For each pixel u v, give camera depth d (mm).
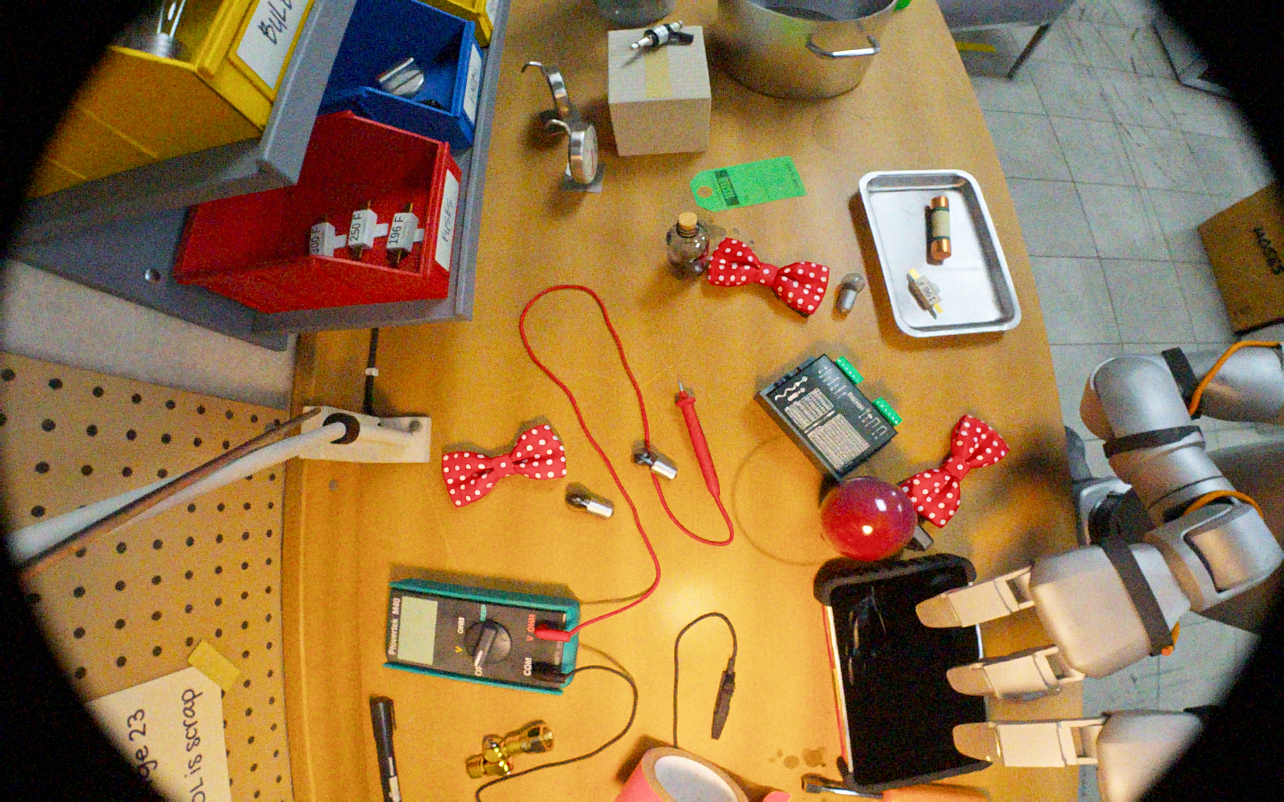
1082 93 1563
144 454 260
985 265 489
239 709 301
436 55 404
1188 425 292
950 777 359
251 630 328
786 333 491
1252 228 1218
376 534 470
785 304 492
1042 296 1402
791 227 515
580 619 432
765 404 454
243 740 297
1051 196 1474
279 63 172
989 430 445
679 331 497
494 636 395
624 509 463
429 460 483
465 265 357
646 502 464
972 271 491
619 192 534
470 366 501
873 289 496
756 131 543
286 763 331
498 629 401
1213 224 1358
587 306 507
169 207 183
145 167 178
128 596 237
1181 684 1126
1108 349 1356
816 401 443
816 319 492
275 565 364
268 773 311
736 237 515
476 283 520
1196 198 1451
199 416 305
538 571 455
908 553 440
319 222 367
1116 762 189
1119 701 1135
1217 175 1468
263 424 366
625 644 437
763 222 517
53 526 115
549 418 485
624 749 416
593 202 533
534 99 570
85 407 224
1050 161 1503
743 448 470
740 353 489
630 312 504
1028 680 265
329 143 328
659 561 452
